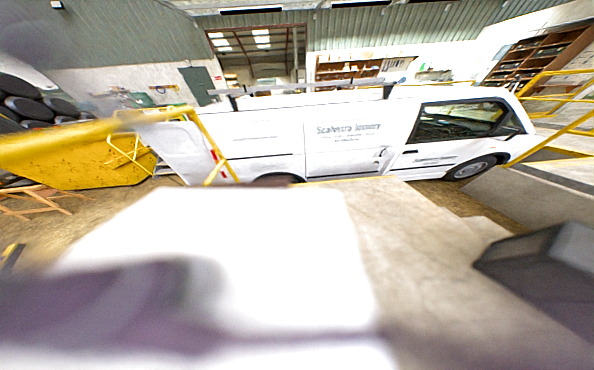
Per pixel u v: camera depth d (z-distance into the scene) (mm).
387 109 1344
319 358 188
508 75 3739
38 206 2498
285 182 566
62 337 126
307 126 1377
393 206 1292
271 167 1679
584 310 569
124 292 159
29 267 111
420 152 1689
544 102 3503
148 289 175
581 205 1260
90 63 4175
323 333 128
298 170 1760
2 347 101
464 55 4808
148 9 3500
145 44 3983
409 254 930
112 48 3973
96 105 153
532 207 1521
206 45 4101
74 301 126
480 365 54
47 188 2061
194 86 4866
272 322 220
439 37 4391
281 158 1594
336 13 3809
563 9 3107
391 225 1125
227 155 1514
